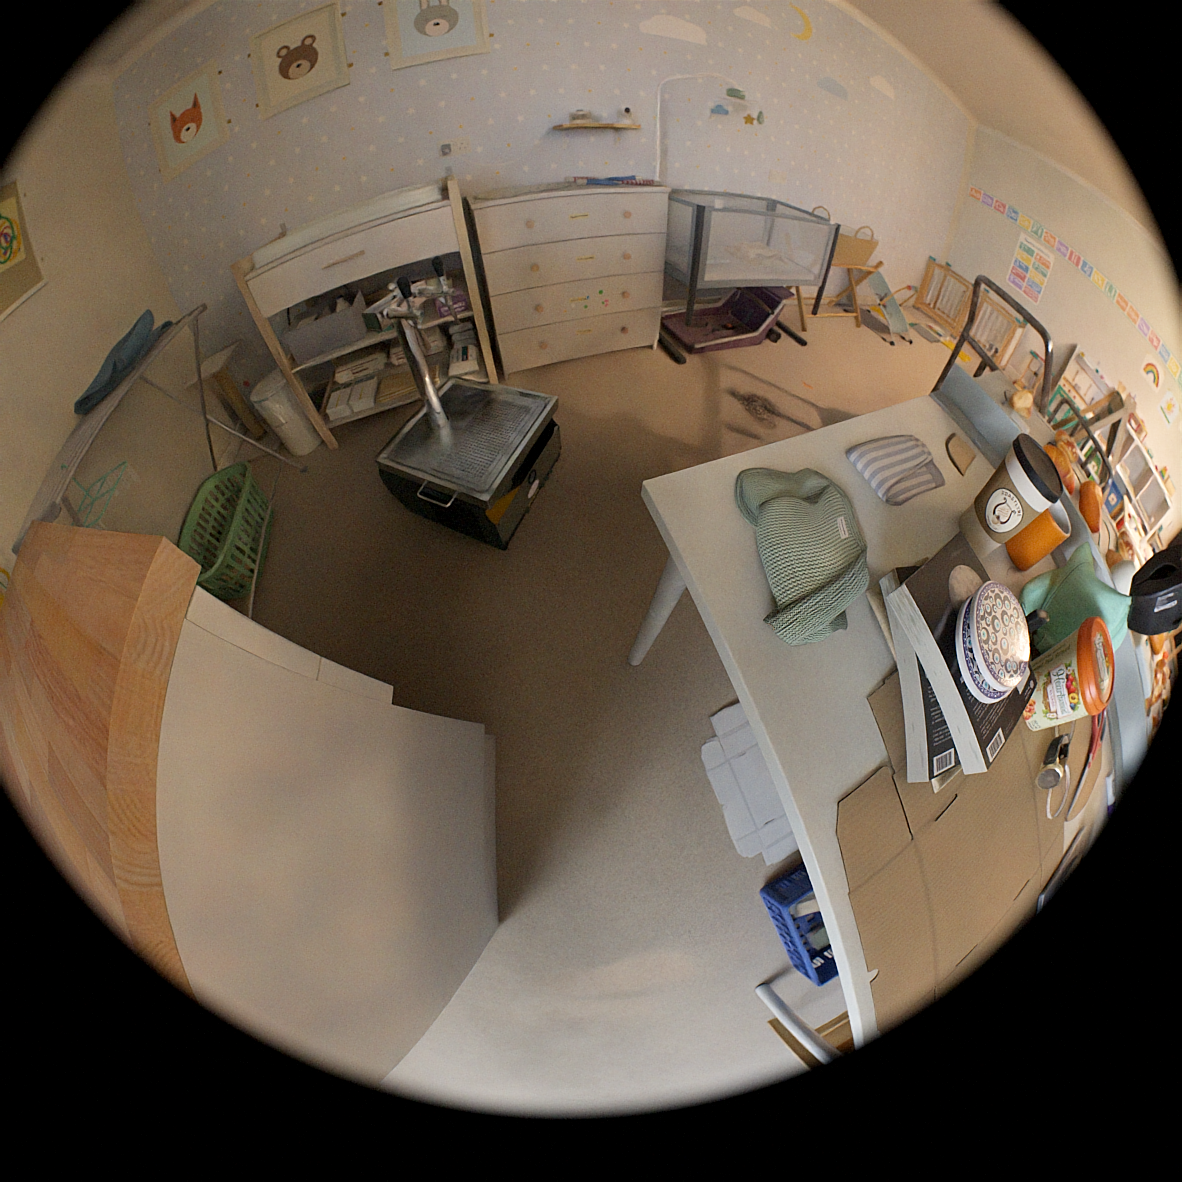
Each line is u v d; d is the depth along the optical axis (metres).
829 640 0.250
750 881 0.463
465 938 0.289
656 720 0.809
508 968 0.329
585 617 1.012
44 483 0.297
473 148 1.184
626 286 1.524
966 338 0.774
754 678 0.243
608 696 0.863
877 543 0.301
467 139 1.138
